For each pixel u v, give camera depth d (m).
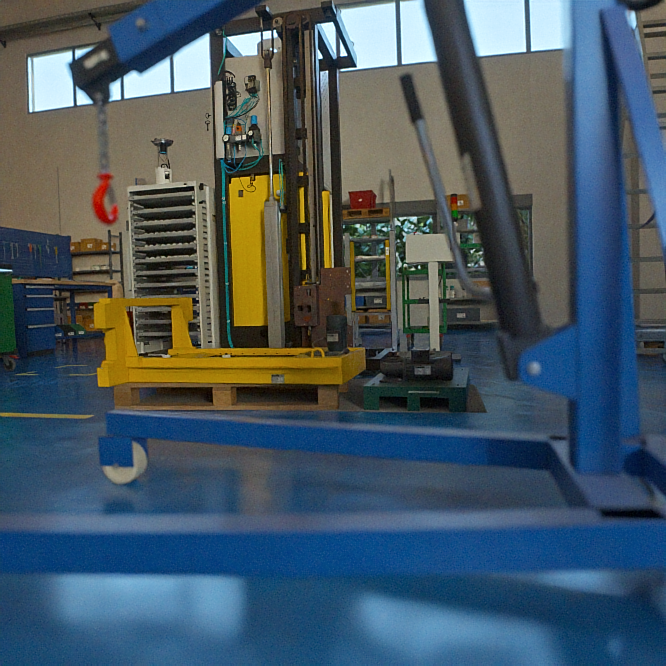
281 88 3.972
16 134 11.033
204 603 1.010
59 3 10.655
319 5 9.589
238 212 4.100
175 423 1.616
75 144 10.759
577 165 0.960
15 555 0.811
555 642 0.858
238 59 4.026
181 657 0.851
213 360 2.831
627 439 1.215
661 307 8.404
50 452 2.102
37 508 1.509
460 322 8.895
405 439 1.359
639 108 0.881
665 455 1.084
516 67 8.979
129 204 4.007
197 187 3.908
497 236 0.998
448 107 1.027
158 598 1.030
